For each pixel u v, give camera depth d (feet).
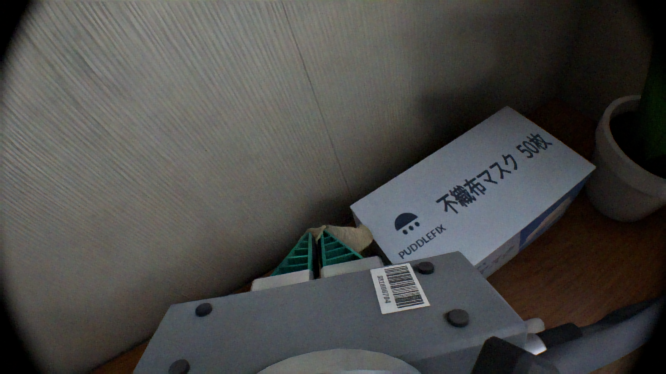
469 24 0.838
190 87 0.607
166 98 0.598
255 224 0.994
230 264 1.078
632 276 0.840
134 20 0.480
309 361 0.227
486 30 0.885
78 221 0.676
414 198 0.852
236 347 0.293
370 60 0.770
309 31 0.645
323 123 0.839
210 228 0.908
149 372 0.271
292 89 0.722
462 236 0.759
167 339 0.314
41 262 0.691
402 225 0.814
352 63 0.751
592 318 0.815
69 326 0.895
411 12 0.727
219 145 0.732
